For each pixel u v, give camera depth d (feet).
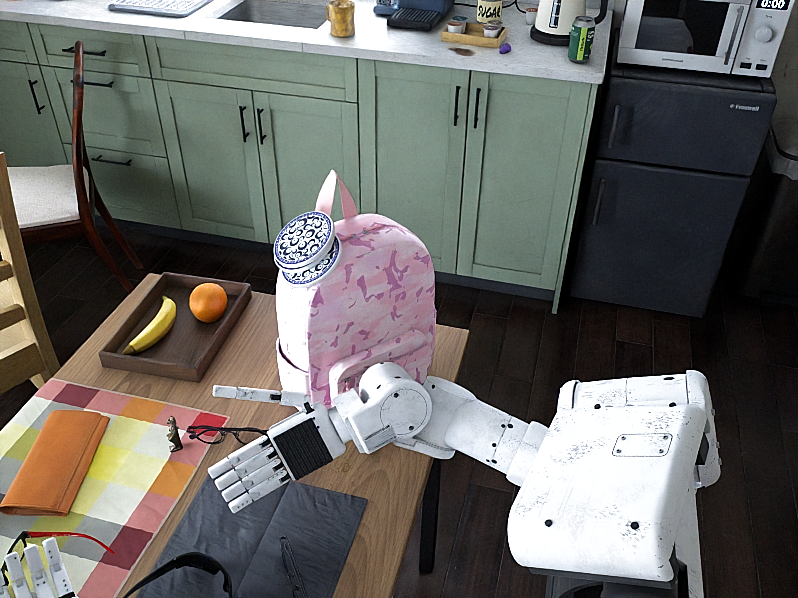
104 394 4.217
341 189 3.663
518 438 3.256
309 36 7.697
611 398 2.289
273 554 3.412
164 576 3.318
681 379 2.265
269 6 9.086
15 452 3.873
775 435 7.355
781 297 8.839
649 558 1.295
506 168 7.914
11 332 6.168
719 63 7.275
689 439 1.453
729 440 7.295
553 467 1.542
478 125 7.678
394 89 7.713
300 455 3.249
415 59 7.349
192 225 9.525
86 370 4.377
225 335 4.594
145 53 8.205
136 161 9.144
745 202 9.127
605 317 8.810
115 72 8.456
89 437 3.884
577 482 1.471
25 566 3.349
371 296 3.679
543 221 8.178
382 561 3.394
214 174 8.980
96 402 4.167
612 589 1.448
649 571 1.306
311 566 3.366
